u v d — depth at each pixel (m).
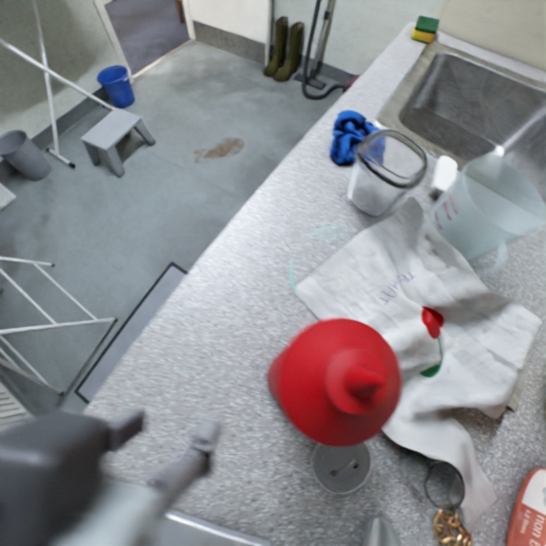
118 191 1.517
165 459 0.285
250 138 1.705
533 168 0.567
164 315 0.351
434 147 0.493
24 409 0.927
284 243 0.397
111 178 1.554
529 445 0.298
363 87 0.561
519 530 0.253
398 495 0.276
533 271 0.398
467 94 0.710
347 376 0.130
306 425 0.143
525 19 0.606
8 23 1.186
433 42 0.673
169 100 1.851
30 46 1.296
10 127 1.412
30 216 1.438
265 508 0.269
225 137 1.702
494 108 0.697
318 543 0.256
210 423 0.149
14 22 1.201
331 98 1.918
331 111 0.518
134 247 1.382
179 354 0.333
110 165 1.485
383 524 0.263
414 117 0.785
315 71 1.911
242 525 0.261
